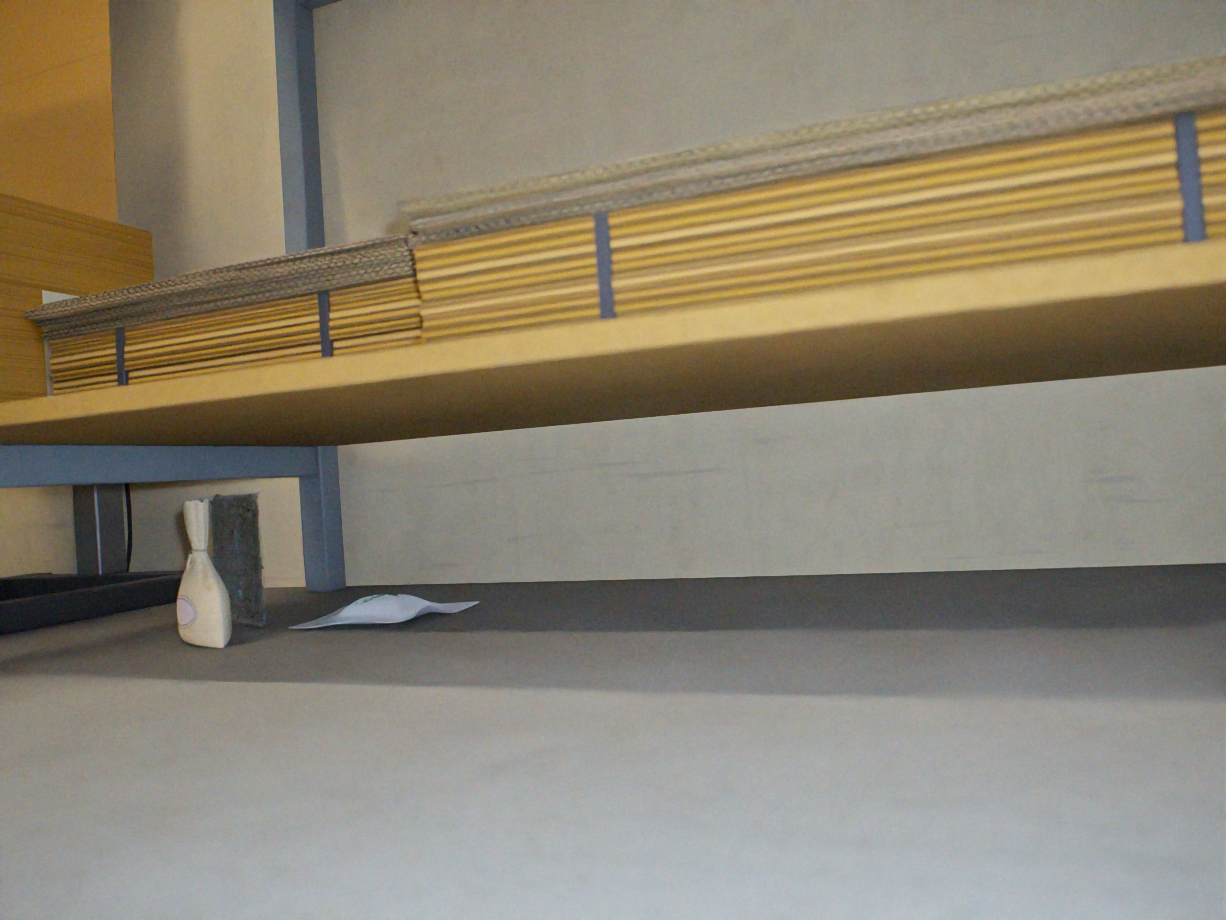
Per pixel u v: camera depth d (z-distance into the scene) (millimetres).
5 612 1020
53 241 1141
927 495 1035
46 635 993
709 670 609
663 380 680
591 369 578
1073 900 265
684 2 1133
